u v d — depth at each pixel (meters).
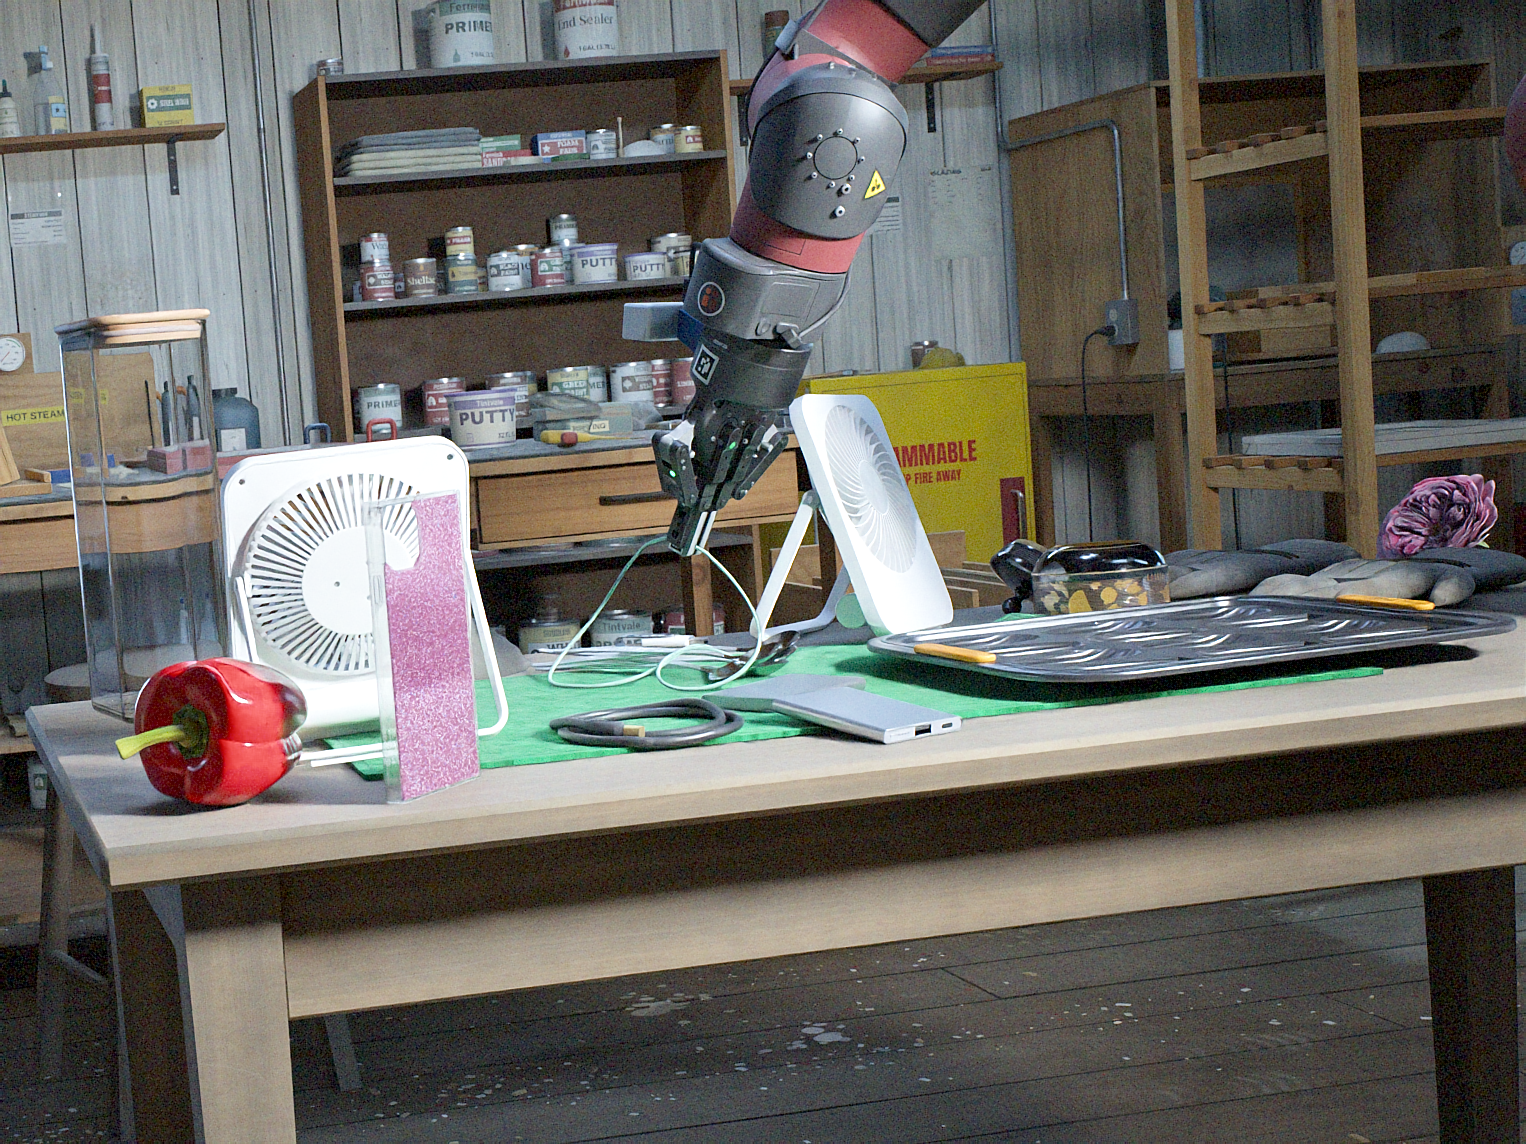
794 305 1.462
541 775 1.266
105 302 5.877
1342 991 3.185
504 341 6.014
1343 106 3.796
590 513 3.531
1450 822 1.344
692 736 1.305
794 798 1.213
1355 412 3.834
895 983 3.411
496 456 3.470
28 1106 3.173
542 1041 3.271
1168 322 6.033
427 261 5.693
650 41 6.049
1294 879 1.331
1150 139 5.499
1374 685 1.326
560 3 5.780
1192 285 4.272
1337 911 3.599
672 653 1.566
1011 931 3.648
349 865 1.246
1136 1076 2.893
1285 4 6.311
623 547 5.785
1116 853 1.313
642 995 3.462
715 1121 2.860
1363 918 3.545
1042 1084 2.893
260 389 5.951
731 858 1.278
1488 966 1.865
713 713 1.372
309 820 1.192
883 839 1.291
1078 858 1.310
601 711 1.422
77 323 1.611
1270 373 5.576
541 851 1.261
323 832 1.176
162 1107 1.706
